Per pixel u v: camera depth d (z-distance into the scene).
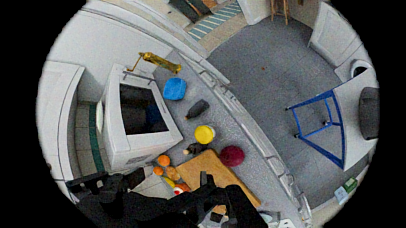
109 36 0.211
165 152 0.463
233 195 0.051
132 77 0.380
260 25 1.049
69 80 0.132
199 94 0.384
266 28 1.009
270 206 0.206
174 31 0.762
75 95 0.237
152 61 0.328
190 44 1.114
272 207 0.201
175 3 1.019
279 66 0.978
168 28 0.764
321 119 0.706
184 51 0.555
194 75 0.402
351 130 0.108
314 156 0.692
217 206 0.275
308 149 0.755
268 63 1.044
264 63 1.069
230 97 0.733
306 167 0.718
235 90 1.241
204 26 1.563
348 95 0.123
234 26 1.261
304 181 0.676
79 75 0.186
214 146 0.342
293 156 0.840
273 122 1.008
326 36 0.316
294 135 0.848
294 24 0.757
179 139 0.368
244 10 0.836
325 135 0.654
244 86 1.189
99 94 0.414
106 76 0.370
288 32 0.847
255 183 0.259
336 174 0.395
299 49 0.812
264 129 1.051
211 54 1.437
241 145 0.300
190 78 0.410
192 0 1.020
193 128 0.387
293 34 0.812
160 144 0.298
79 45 0.116
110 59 0.314
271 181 0.235
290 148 0.876
